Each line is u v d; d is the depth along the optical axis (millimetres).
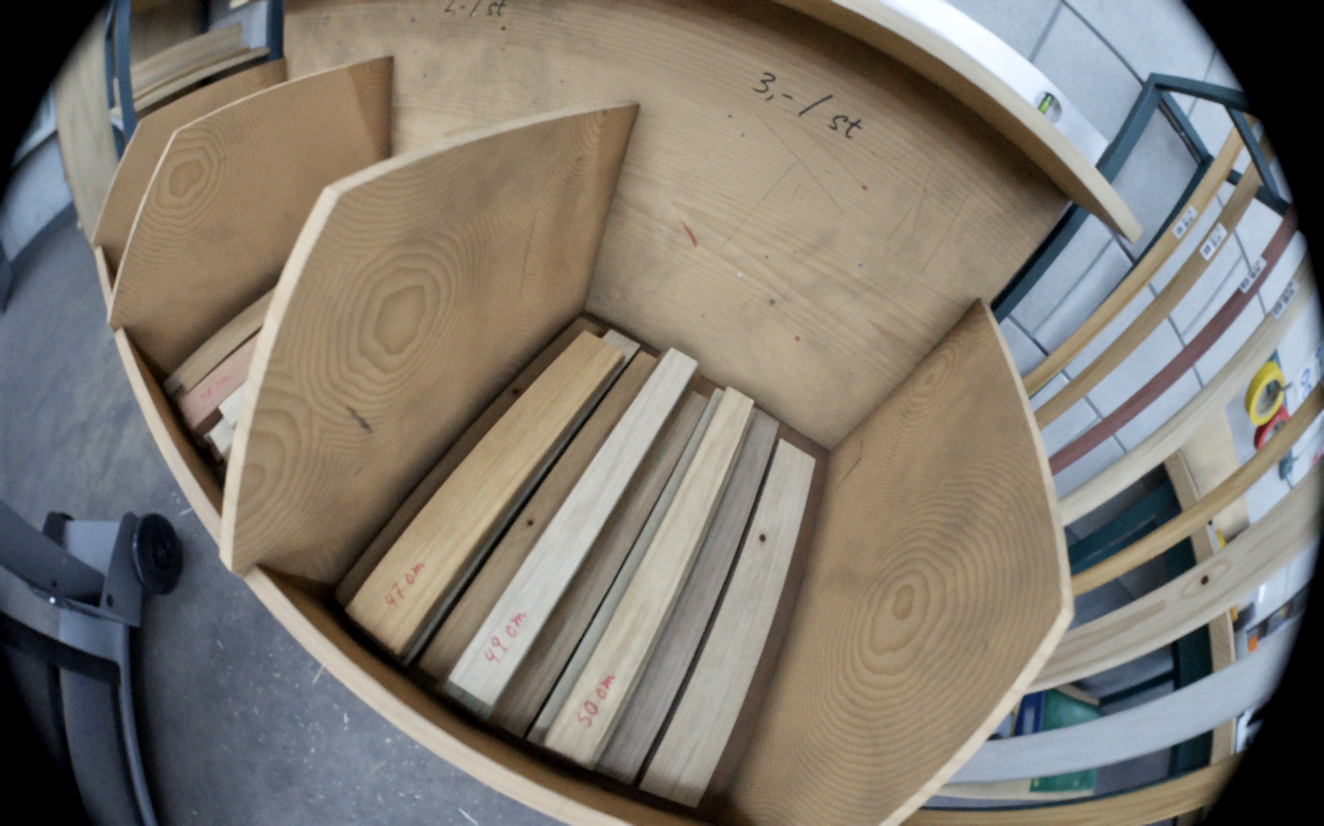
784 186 432
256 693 481
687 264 564
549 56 408
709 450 523
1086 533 520
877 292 467
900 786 174
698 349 659
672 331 656
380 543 384
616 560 456
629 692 358
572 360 558
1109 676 723
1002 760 180
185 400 331
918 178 350
